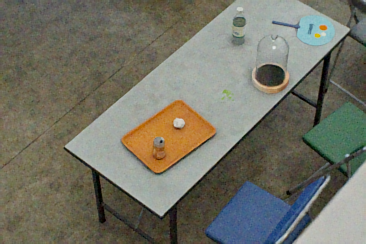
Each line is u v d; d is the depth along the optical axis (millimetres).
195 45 4301
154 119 3982
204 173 3793
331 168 4101
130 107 4044
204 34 4351
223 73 4176
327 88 5012
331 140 4233
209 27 4383
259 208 3980
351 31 4726
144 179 3776
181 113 4011
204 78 4157
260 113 4011
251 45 4297
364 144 3853
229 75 4168
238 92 4096
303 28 4369
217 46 4295
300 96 4775
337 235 1721
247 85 4125
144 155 3856
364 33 4715
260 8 4472
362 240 1694
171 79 4155
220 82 4139
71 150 3883
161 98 4077
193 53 4265
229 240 3871
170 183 3761
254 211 3970
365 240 1692
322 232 1738
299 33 4346
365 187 1804
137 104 4055
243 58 4240
